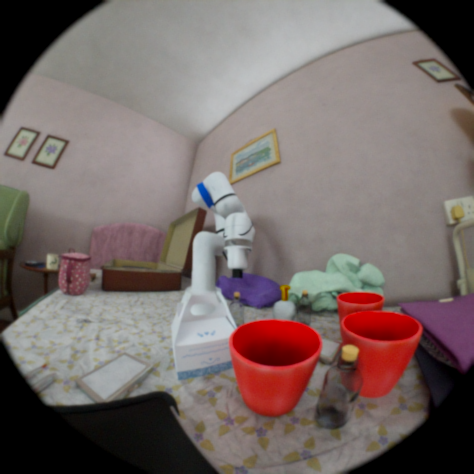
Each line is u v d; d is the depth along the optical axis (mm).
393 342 67
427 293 221
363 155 460
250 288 595
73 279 258
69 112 526
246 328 161
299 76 776
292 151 733
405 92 264
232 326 194
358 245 444
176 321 170
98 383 56
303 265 587
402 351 58
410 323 85
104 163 913
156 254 1208
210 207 557
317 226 577
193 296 191
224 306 212
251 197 889
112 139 953
